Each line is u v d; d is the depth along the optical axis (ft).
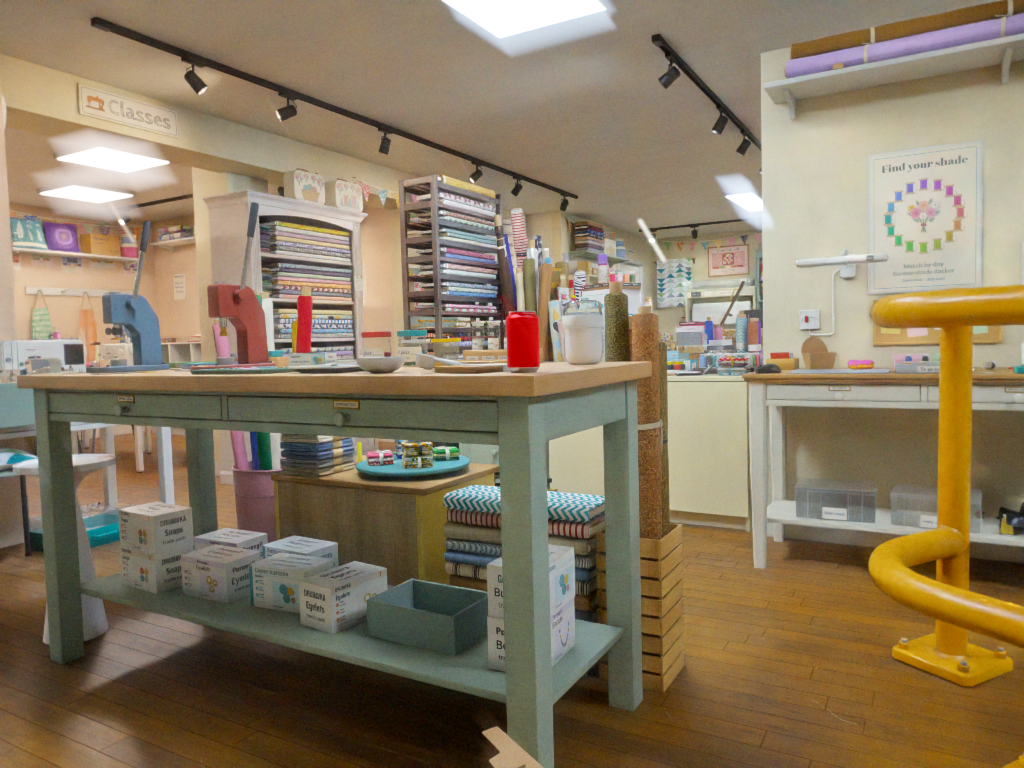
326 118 16.335
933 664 6.714
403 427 5.109
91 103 13.598
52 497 7.381
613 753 5.600
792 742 5.681
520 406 4.606
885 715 6.039
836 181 10.677
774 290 11.199
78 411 7.082
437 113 16.203
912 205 10.193
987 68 9.690
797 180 10.939
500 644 5.437
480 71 13.750
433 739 5.869
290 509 8.694
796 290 11.042
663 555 6.491
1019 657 7.026
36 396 7.403
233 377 5.773
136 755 5.760
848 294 10.691
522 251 16.282
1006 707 6.112
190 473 8.936
